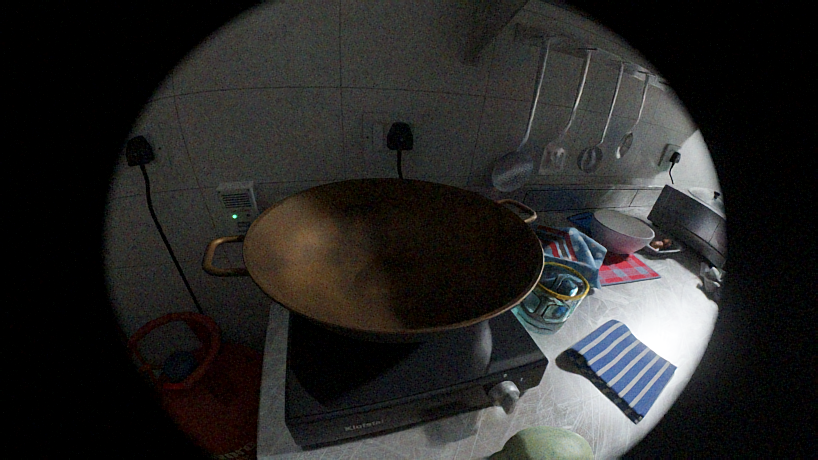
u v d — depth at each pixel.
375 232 0.457
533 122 0.622
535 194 0.720
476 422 0.287
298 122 0.490
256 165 0.516
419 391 0.256
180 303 0.665
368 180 0.450
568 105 0.615
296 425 0.225
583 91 0.600
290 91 0.453
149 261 0.566
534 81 0.557
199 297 0.671
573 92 0.595
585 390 0.323
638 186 0.826
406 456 0.252
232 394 0.524
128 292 0.593
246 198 0.511
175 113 0.411
